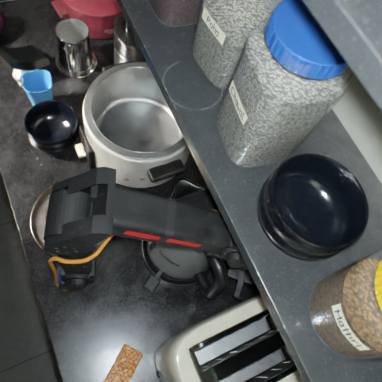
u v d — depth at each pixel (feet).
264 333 2.547
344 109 1.966
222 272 2.328
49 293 2.754
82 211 1.715
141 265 2.939
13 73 3.333
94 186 1.760
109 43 3.794
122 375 2.568
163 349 2.378
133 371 2.591
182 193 2.630
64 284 2.500
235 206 1.705
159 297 2.861
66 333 2.664
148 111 3.293
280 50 1.273
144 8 2.120
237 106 1.584
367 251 1.715
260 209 1.558
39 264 2.826
